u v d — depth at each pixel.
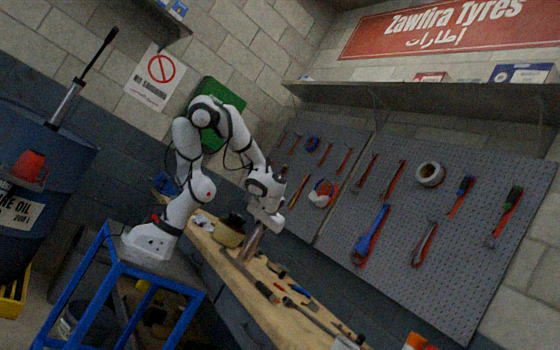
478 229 1.498
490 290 1.363
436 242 1.603
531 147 1.520
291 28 3.127
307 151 2.624
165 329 2.136
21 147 1.845
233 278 1.436
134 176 2.739
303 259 2.184
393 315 1.617
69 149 1.972
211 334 2.492
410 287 1.594
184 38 2.705
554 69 1.398
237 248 2.129
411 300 1.564
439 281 1.515
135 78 2.593
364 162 2.154
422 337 1.407
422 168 1.773
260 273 1.815
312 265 2.109
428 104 1.895
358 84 2.147
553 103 1.361
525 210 1.403
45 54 2.305
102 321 2.070
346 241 1.976
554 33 1.677
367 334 1.665
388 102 2.137
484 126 1.721
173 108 2.775
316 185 2.313
